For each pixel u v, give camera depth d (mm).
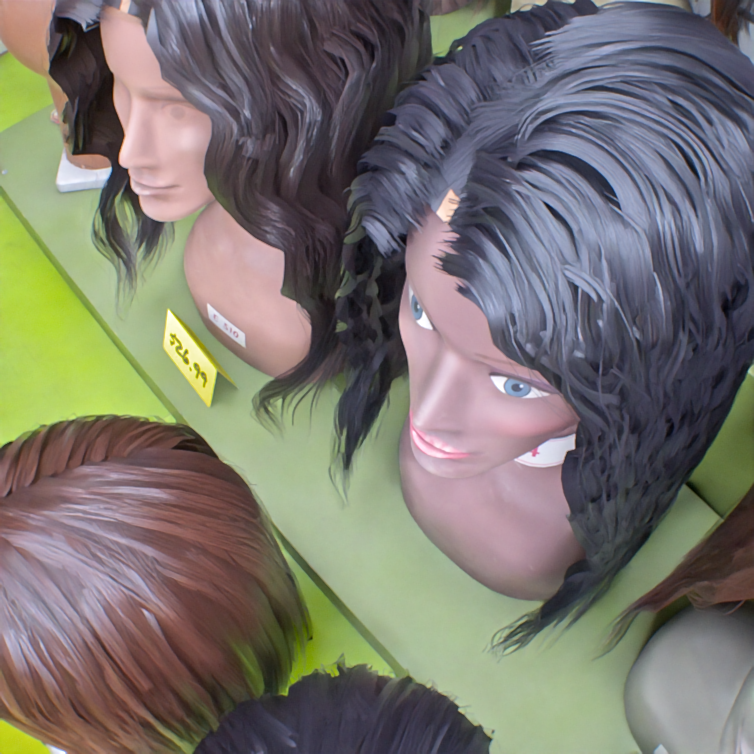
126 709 433
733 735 360
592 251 295
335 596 657
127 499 433
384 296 523
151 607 422
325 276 566
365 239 424
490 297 309
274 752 370
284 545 738
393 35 488
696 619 539
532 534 575
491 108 318
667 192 294
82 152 628
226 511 471
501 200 298
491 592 652
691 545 671
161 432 490
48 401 836
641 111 292
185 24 404
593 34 316
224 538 461
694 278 308
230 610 471
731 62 317
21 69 1162
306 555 670
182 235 859
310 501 696
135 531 426
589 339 309
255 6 414
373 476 709
